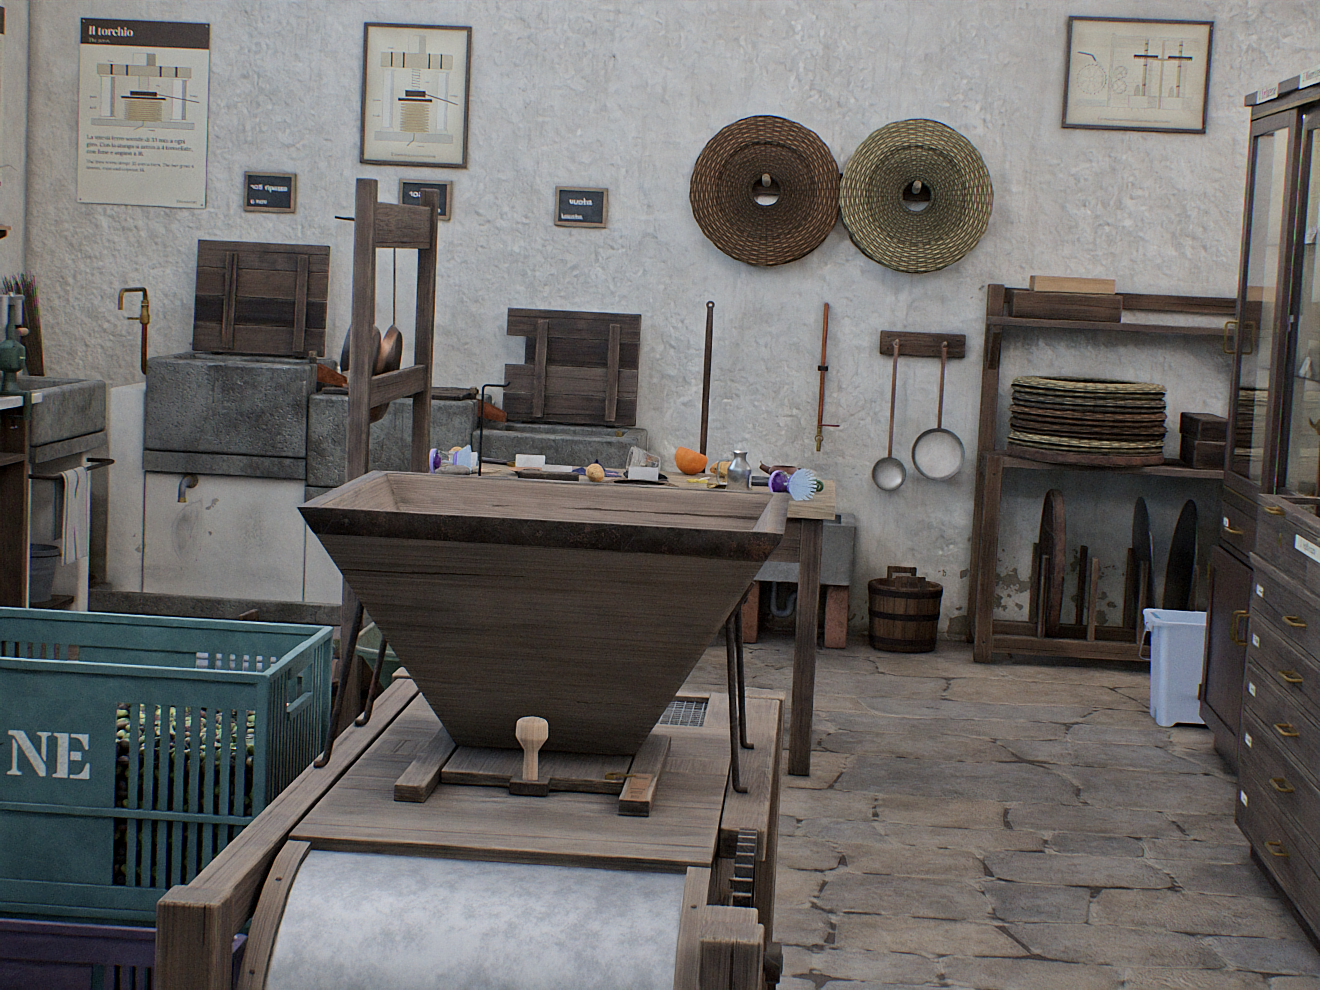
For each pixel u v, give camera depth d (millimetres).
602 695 2457
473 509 2710
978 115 8610
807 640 6332
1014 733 7095
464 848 2170
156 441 8367
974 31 8579
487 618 2410
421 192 6151
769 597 8634
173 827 2764
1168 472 8199
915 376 8726
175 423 8355
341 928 2060
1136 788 6426
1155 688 7404
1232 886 5444
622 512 2701
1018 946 4887
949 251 8533
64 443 7653
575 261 8774
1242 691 6343
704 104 8679
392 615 2419
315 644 2979
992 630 8651
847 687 7717
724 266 8735
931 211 8543
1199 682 7298
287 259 8763
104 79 8825
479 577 2380
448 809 2303
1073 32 8545
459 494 2718
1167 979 4699
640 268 8759
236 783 2753
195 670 2739
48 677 2755
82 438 7838
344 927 2061
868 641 8676
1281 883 5149
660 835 2241
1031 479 8734
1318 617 4914
